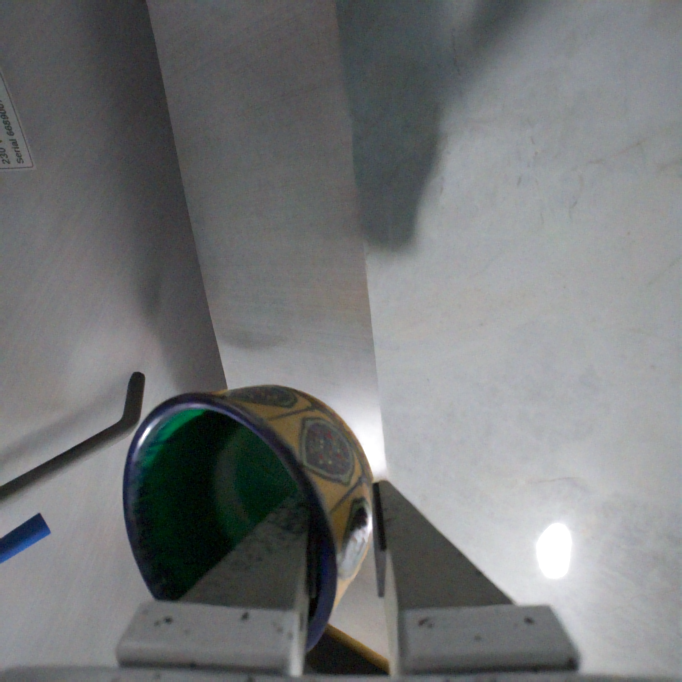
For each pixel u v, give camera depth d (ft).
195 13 0.729
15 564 0.855
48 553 0.910
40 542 0.893
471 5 0.456
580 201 0.465
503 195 0.519
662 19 0.368
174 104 0.855
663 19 0.367
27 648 0.891
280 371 0.947
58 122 0.840
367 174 0.629
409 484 0.811
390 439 0.799
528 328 0.561
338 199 0.689
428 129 0.546
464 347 0.634
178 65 0.806
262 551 0.310
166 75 0.839
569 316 0.520
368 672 4.746
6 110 0.763
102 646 1.038
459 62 0.489
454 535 0.785
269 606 0.253
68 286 0.903
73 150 0.873
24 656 0.889
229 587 0.269
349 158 0.648
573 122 0.439
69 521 0.946
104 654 1.044
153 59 0.996
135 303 1.051
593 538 0.602
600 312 0.494
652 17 0.371
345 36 0.565
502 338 0.590
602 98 0.414
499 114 0.485
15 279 0.810
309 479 0.349
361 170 0.633
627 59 0.391
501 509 0.694
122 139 0.963
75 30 0.845
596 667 0.684
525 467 0.637
